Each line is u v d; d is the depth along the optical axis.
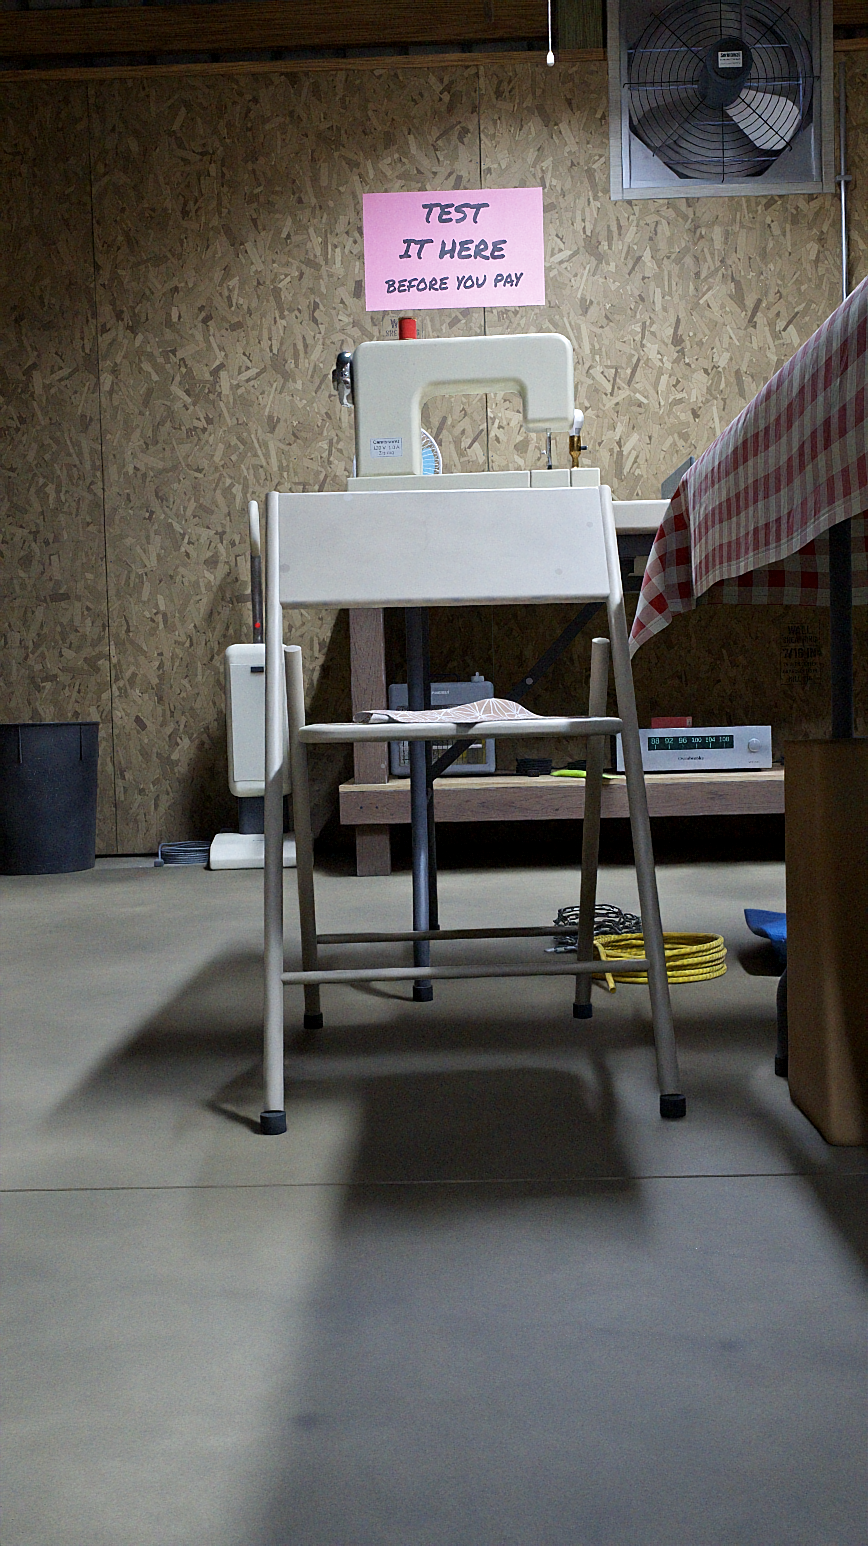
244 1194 1.278
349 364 2.121
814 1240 1.132
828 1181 1.270
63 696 4.395
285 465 4.347
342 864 4.046
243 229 4.314
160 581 4.372
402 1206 1.236
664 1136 1.415
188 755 4.397
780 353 4.300
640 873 1.591
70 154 4.313
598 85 4.272
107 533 4.368
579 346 4.311
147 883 3.713
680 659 4.352
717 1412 0.862
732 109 4.335
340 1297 1.047
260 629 4.233
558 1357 0.941
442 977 1.538
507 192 4.291
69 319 4.338
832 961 1.357
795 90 4.422
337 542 1.755
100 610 4.380
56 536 4.371
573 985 2.195
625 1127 1.449
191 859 4.181
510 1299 1.035
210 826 4.406
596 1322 0.992
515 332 4.313
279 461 4.346
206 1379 0.923
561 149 4.283
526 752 4.375
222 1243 1.161
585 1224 1.181
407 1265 1.104
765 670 4.348
